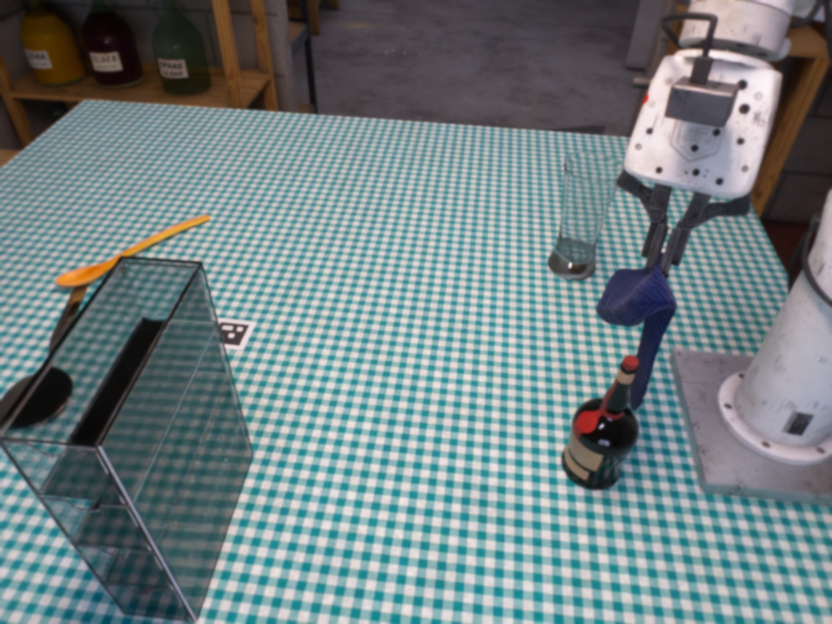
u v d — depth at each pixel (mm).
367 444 662
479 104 3329
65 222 956
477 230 958
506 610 537
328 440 665
